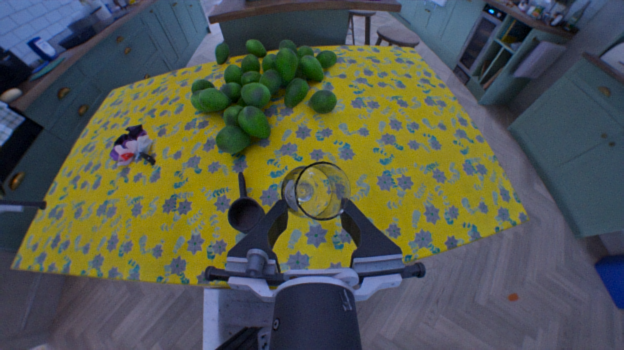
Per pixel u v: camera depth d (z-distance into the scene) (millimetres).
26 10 636
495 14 1184
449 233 350
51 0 764
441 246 337
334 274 115
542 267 846
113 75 1008
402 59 697
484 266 906
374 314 836
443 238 345
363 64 664
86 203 388
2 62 444
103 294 818
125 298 825
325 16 727
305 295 98
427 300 849
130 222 366
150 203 393
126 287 859
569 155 930
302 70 559
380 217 376
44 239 325
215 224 372
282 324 87
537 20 958
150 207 388
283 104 549
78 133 767
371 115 522
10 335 480
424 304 839
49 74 575
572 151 907
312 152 460
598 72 679
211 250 344
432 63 2055
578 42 895
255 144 476
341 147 466
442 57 2084
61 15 853
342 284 109
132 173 439
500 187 397
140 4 1187
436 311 812
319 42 839
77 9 962
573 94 847
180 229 364
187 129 514
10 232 422
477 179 412
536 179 1193
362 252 141
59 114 656
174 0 1633
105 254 322
